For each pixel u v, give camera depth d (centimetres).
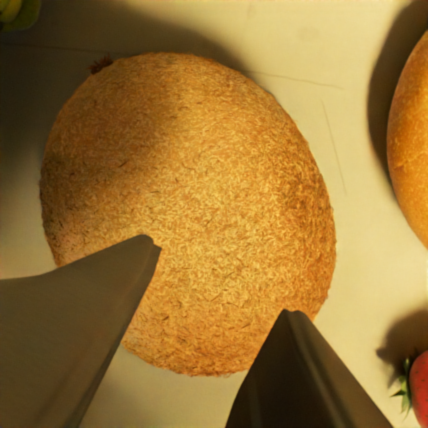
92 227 12.7
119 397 18.9
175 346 13.5
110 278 5.5
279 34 16.4
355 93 16.7
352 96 16.8
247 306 13.1
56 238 13.5
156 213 12.3
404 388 17.2
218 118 12.6
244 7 16.3
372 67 16.6
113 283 5.4
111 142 12.5
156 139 12.3
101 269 5.6
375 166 17.2
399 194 15.8
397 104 15.4
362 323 18.2
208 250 12.5
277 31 16.4
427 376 16.6
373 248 17.7
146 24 16.4
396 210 17.4
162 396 18.8
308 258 13.4
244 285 12.8
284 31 16.4
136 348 14.3
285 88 16.8
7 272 18.1
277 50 16.5
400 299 18.0
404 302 18.0
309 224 13.4
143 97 12.7
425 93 14.6
